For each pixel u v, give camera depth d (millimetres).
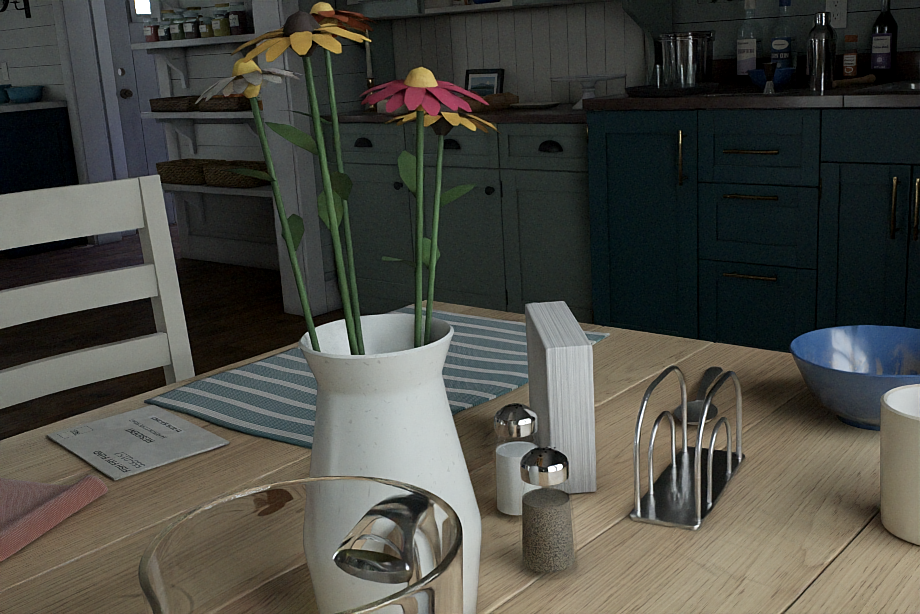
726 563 721
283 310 4703
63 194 1532
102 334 4481
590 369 816
